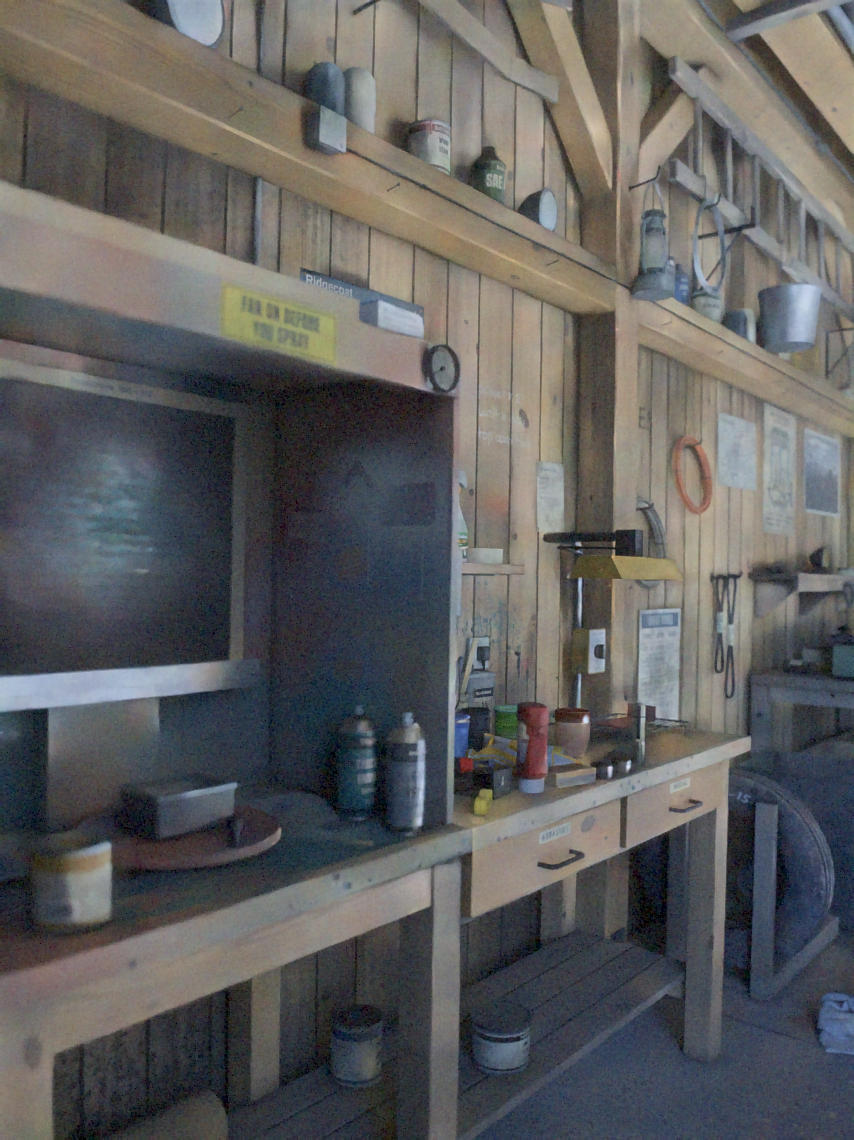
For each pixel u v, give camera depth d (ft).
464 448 8.121
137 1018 3.528
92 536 4.791
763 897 8.952
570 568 9.499
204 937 3.574
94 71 4.911
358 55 7.053
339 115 6.071
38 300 3.878
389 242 7.353
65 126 5.223
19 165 5.020
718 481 12.372
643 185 9.853
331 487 5.553
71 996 3.317
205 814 4.328
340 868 4.180
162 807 4.147
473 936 8.290
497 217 7.706
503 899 5.280
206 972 3.779
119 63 4.988
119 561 4.914
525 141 8.817
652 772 6.504
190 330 3.614
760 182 13.576
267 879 4.002
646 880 9.919
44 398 4.582
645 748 7.273
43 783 4.602
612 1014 7.147
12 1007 2.981
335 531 5.524
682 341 10.478
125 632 4.948
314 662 5.625
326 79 6.332
